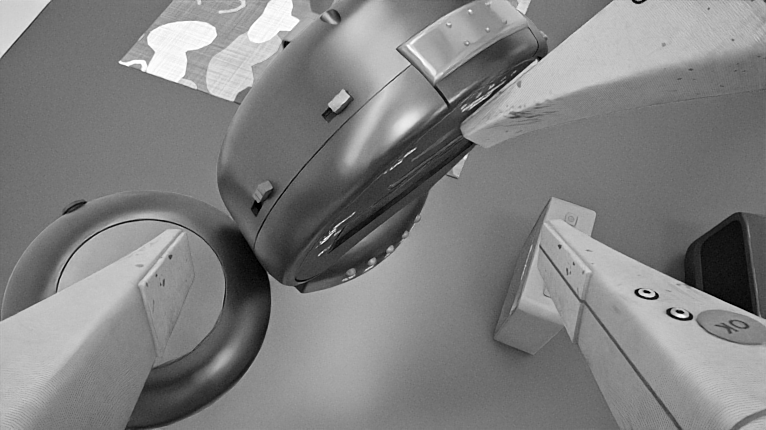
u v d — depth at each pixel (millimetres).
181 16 673
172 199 195
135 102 608
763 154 580
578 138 589
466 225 536
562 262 121
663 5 117
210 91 614
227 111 603
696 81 122
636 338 90
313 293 500
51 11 677
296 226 139
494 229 534
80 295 99
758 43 106
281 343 477
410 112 126
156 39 653
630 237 531
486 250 523
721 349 81
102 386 90
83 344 86
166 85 620
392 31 131
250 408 451
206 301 180
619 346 96
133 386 102
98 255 175
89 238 176
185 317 175
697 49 112
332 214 134
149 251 118
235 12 677
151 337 111
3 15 628
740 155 579
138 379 104
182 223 188
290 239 143
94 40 654
